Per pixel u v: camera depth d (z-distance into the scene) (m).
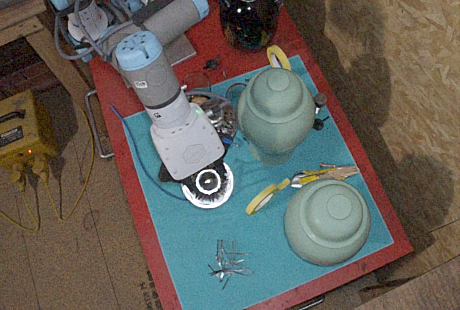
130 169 0.987
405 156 0.965
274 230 0.918
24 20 0.981
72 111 1.804
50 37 1.103
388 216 0.914
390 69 0.887
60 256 1.575
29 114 1.558
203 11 0.639
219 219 0.933
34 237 1.607
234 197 0.949
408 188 1.006
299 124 0.763
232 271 0.880
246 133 0.802
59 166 1.712
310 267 0.884
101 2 0.888
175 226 0.932
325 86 1.040
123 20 0.917
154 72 0.543
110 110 1.047
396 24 0.794
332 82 1.252
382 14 0.830
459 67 0.655
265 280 0.880
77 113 1.798
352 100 1.156
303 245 0.694
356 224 0.633
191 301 0.872
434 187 0.878
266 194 0.858
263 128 0.764
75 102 1.819
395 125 0.960
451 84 0.694
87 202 1.650
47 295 1.522
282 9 1.133
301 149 0.982
